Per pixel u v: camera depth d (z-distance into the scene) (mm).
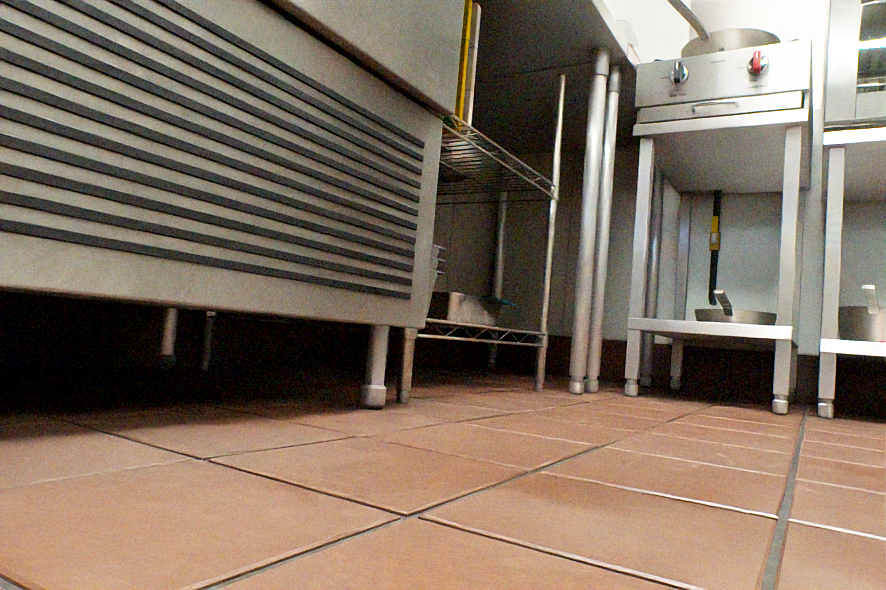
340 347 1746
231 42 610
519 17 1445
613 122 1639
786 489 590
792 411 1556
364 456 561
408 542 339
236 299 631
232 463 486
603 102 1550
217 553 301
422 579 290
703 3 2207
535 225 2458
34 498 358
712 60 1536
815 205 1970
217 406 792
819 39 2008
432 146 932
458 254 2289
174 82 561
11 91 448
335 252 752
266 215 657
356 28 739
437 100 898
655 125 1592
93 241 501
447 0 911
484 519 395
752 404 1693
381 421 786
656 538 387
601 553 349
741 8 2140
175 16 559
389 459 558
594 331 1600
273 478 460
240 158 628
